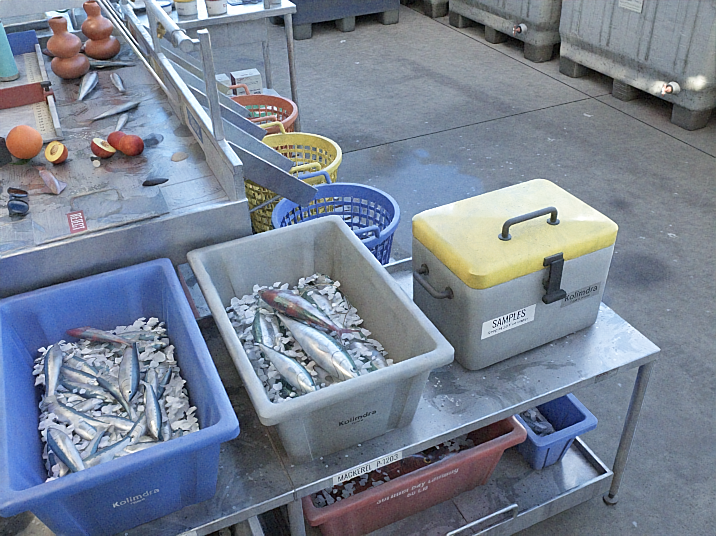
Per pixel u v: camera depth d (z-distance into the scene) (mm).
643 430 2317
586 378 1676
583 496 1977
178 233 1733
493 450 1817
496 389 1653
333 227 1844
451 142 4186
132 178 1981
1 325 1524
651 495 2108
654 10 4146
